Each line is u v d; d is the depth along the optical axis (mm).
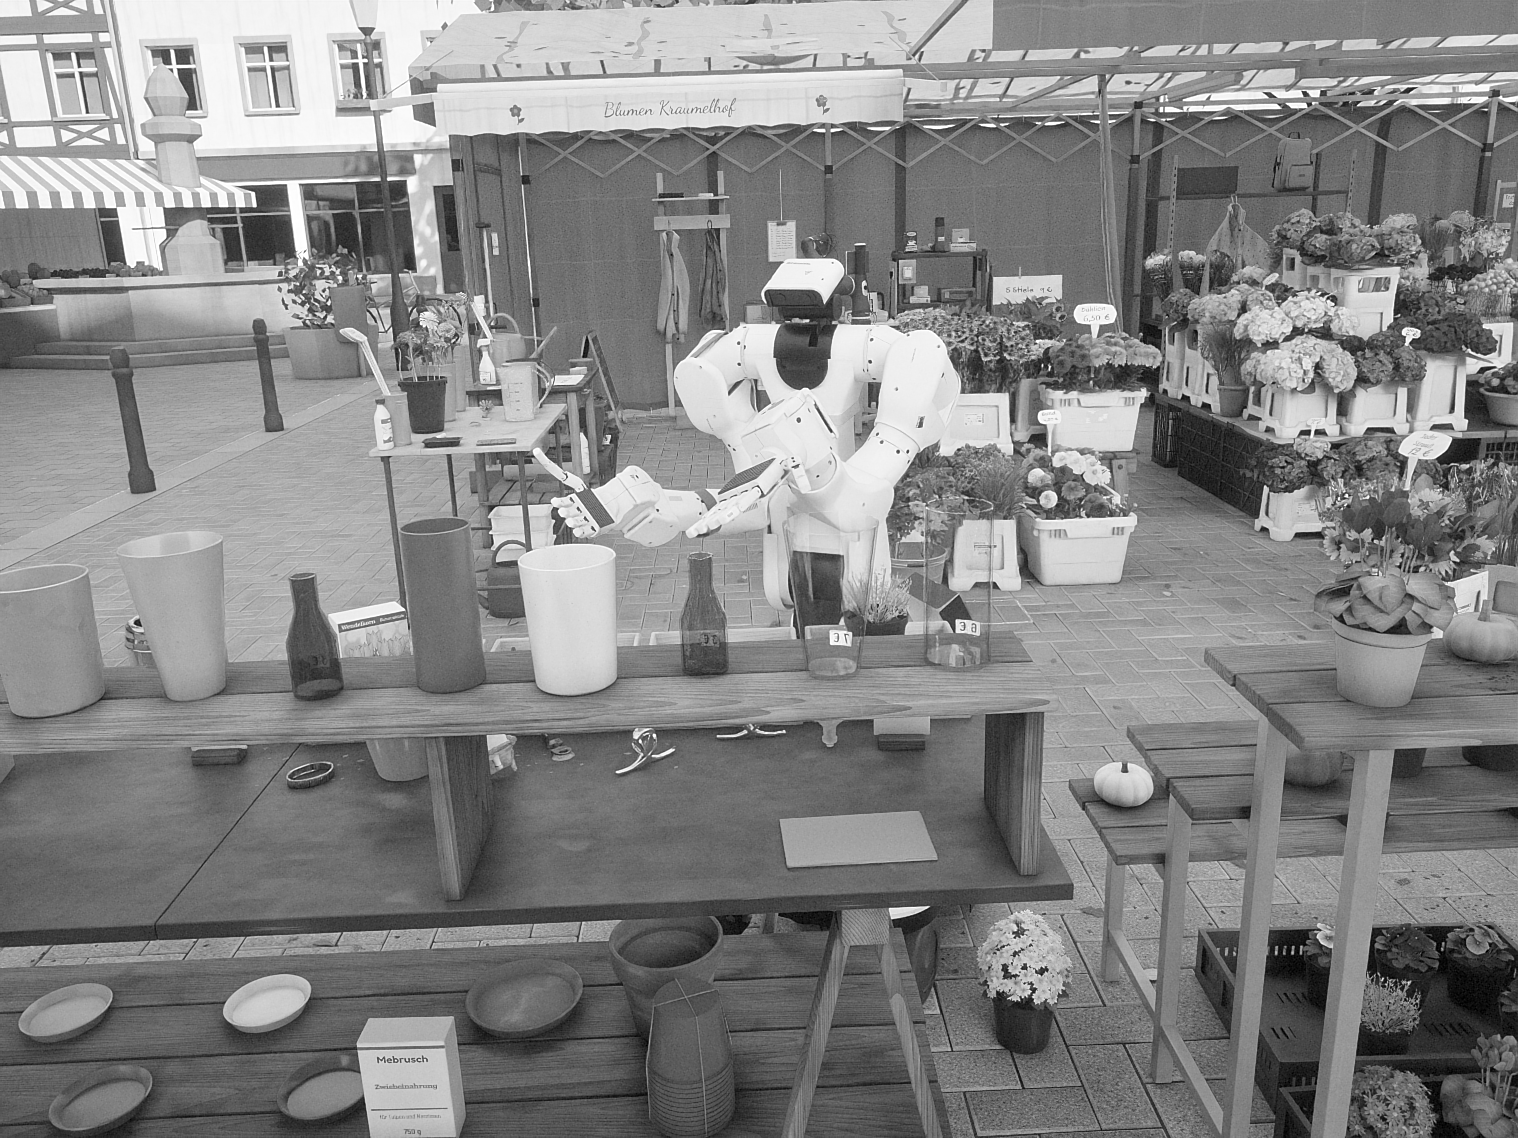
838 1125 1711
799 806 1626
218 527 6562
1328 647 1617
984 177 9461
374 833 1593
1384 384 5737
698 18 7363
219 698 1438
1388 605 1371
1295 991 2375
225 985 2081
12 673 1375
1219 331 6289
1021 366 6283
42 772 1812
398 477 7748
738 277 9632
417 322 5090
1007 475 5064
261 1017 1983
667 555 5702
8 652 1366
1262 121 9393
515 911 1407
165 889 1472
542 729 1354
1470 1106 1866
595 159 9352
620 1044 1897
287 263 13177
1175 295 6841
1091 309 5996
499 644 2064
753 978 2055
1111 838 2120
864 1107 1744
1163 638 4379
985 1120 2080
